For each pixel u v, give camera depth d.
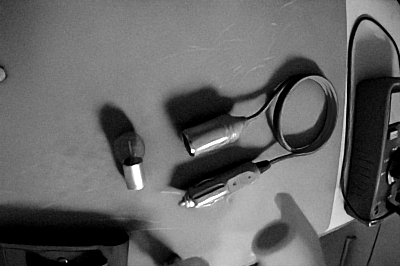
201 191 0.177
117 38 0.149
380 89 0.200
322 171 0.240
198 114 0.180
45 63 0.139
